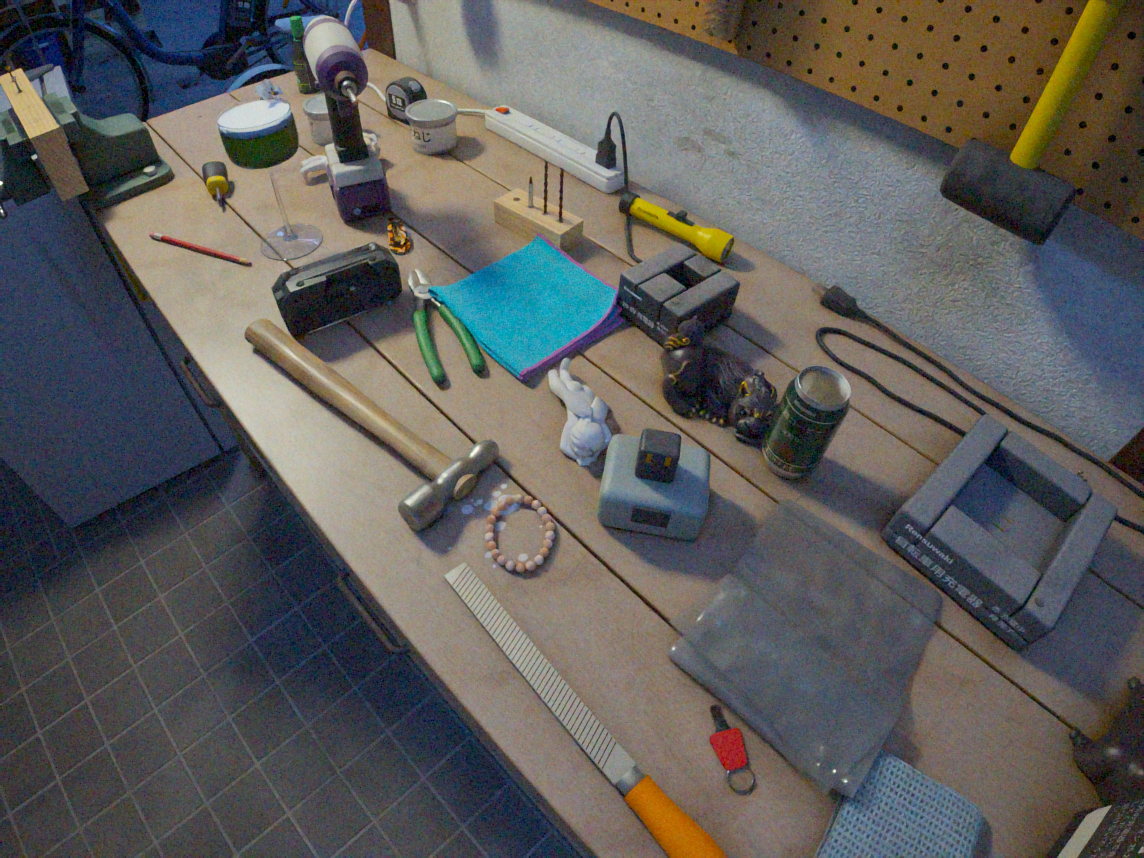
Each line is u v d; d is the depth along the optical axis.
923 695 0.442
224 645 1.260
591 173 0.863
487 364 0.641
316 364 0.596
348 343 0.651
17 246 0.969
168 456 1.457
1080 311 0.559
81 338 1.147
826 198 0.701
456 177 0.877
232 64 2.545
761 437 0.589
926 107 0.550
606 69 0.830
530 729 0.418
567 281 0.719
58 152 0.671
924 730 0.425
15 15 2.995
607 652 0.457
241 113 0.640
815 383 0.504
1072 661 0.460
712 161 0.789
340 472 0.546
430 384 0.619
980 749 0.416
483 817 1.089
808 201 0.720
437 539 0.510
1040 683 0.448
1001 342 0.635
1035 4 0.443
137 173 0.839
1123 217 0.475
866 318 0.707
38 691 1.151
